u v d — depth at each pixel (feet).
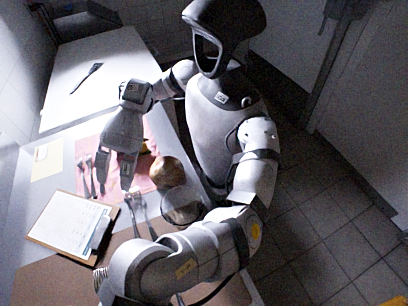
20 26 3.370
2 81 2.405
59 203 1.772
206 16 0.883
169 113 3.274
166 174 1.757
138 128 1.273
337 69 4.386
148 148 2.129
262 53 6.361
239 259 0.709
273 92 6.616
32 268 1.415
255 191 0.952
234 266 0.689
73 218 1.675
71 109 2.788
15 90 2.640
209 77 1.203
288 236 4.228
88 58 3.858
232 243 0.697
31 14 3.990
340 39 3.922
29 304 1.265
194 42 1.199
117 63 3.586
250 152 1.088
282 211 4.605
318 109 5.428
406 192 3.744
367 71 3.736
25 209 1.754
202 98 1.433
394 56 3.206
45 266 1.426
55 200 1.793
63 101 2.937
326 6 3.611
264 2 5.297
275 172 1.075
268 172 1.006
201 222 0.744
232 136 1.311
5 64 2.581
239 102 1.299
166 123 2.413
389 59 3.291
